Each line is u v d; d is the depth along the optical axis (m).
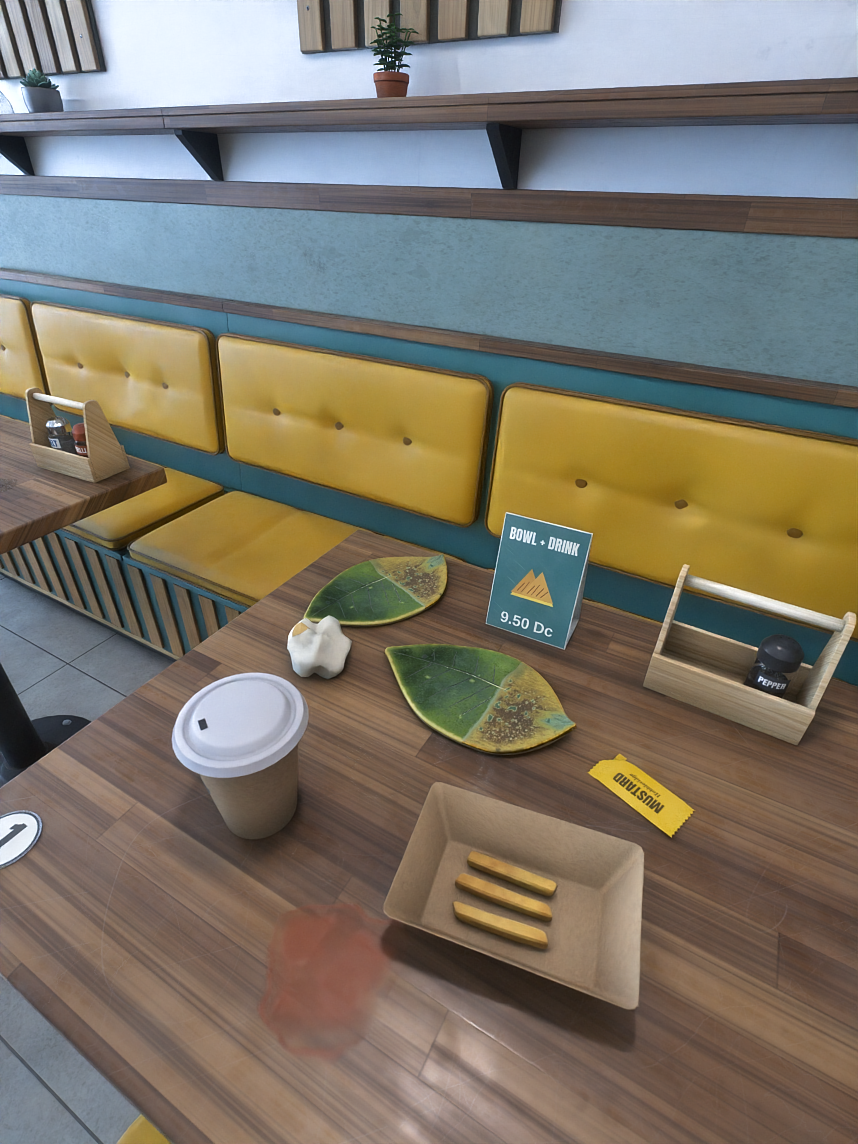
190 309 1.541
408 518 1.457
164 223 1.493
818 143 0.837
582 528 1.168
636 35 0.877
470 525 1.310
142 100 1.352
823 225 0.872
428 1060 0.350
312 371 1.339
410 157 1.121
